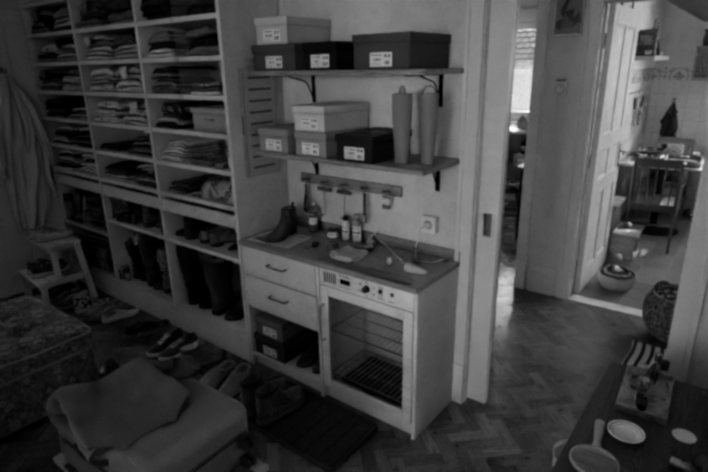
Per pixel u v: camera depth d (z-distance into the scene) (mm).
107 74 3388
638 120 5392
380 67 2121
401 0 2358
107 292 4138
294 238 2872
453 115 2348
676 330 1994
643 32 4752
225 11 2550
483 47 2184
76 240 3875
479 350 2642
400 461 2337
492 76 2235
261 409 2541
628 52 3902
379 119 2600
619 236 4611
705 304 1925
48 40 3958
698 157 5181
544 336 3382
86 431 1398
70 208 4235
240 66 2682
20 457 2402
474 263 2514
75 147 3826
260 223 2995
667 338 3206
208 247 3156
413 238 2662
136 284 3850
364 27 2514
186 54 2767
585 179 3673
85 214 3960
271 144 2632
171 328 3573
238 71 2678
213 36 2672
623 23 3575
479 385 2699
